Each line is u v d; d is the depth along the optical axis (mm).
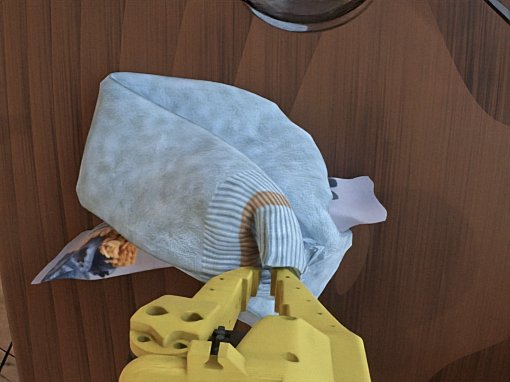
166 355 152
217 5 279
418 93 284
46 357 356
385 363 335
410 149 293
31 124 307
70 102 301
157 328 157
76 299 340
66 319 345
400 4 271
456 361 331
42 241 329
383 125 291
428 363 333
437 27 273
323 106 290
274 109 285
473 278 313
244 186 230
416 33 275
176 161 260
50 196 320
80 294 338
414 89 283
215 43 285
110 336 346
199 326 160
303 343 159
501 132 286
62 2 285
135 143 274
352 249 314
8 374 1301
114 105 277
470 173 294
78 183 288
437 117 287
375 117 290
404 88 284
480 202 299
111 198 274
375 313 325
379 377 338
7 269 338
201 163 249
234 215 231
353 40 279
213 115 285
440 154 293
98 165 279
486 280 313
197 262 241
